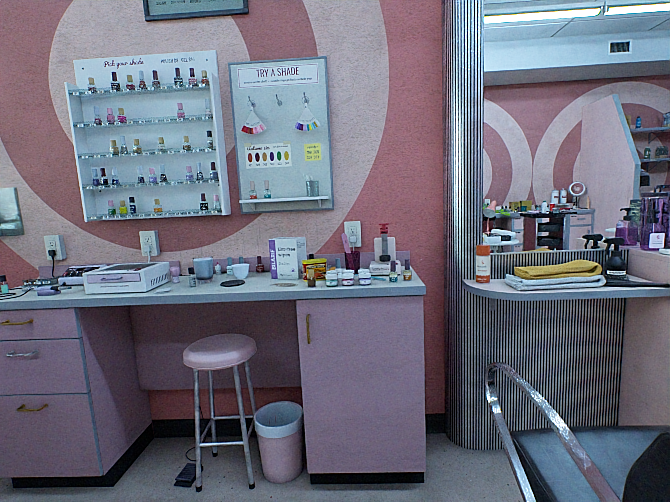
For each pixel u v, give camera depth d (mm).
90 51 1765
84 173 1786
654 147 1596
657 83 1558
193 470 1732
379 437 1539
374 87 1735
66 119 1817
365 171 1793
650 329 1544
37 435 1605
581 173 1624
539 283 1461
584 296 1436
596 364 1736
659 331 1498
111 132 1801
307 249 1860
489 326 1729
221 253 1882
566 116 1593
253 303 1835
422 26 1688
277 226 1850
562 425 734
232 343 1664
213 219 1858
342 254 1832
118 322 1782
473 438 1817
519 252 1684
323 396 1523
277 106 1752
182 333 1874
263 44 1728
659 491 542
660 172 1610
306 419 1541
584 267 1468
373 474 1634
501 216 1665
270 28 1717
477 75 1575
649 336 1551
